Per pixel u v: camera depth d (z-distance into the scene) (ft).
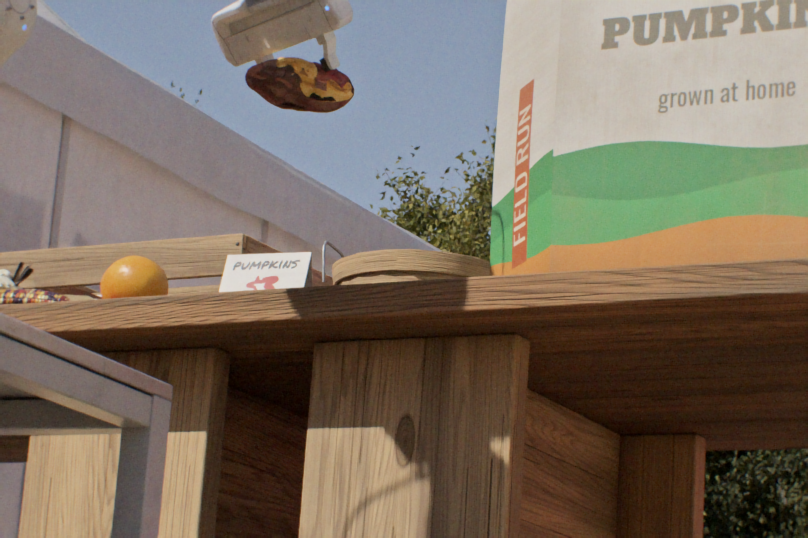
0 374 6.026
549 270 7.515
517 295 7.426
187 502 8.212
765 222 7.183
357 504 7.872
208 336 8.181
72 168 19.717
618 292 7.253
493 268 8.066
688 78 7.443
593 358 8.103
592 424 9.310
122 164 20.445
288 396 9.261
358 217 24.410
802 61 7.263
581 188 7.528
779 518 53.533
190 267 10.016
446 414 7.799
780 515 52.515
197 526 8.167
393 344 7.975
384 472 7.854
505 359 7.746
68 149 19.637
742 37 7.390
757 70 7.331
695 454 9.421
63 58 19.488
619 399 8.838
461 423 7.761
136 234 20.598
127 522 6.663
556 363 8.235
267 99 8.730
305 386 9.017
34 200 19.161
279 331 8.012
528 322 7.596
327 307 7.767
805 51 7.268
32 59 19.073
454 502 7.693
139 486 6.679
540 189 7.689
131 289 8.459
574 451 9.112
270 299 7.889
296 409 9.549
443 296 7.559
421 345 7.919
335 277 9.935
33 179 19.164
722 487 53.071
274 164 22.745
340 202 24.031
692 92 7.422
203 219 21.691
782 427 9.194
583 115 7.594
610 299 7.260
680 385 8.481
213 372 8.321
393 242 25.127
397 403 7.903
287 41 8.730
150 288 8.471
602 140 7.536
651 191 7.401
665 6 7.560
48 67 19.290
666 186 7.379
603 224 7.457
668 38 7.520
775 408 8.802
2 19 6.579
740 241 7.209
